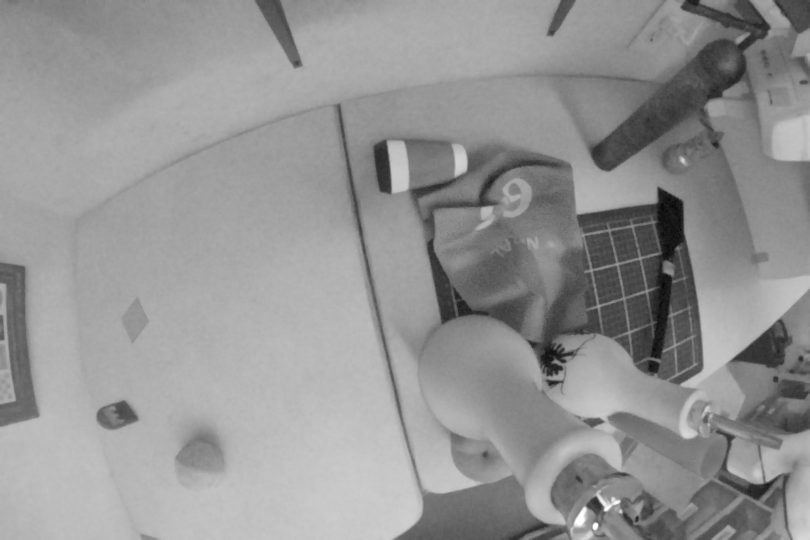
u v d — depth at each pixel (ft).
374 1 0.718
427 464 1.010
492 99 1.183
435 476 1.003
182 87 0.792
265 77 0.926
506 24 0.884
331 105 1.189
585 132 1.163
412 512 0.982
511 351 0.583
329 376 1.056
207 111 0.976
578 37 0.944
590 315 1.057
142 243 1.131
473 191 1.007
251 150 1.170
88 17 0.335
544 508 0.228
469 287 0.993
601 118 1.174
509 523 3.084
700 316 1.051
